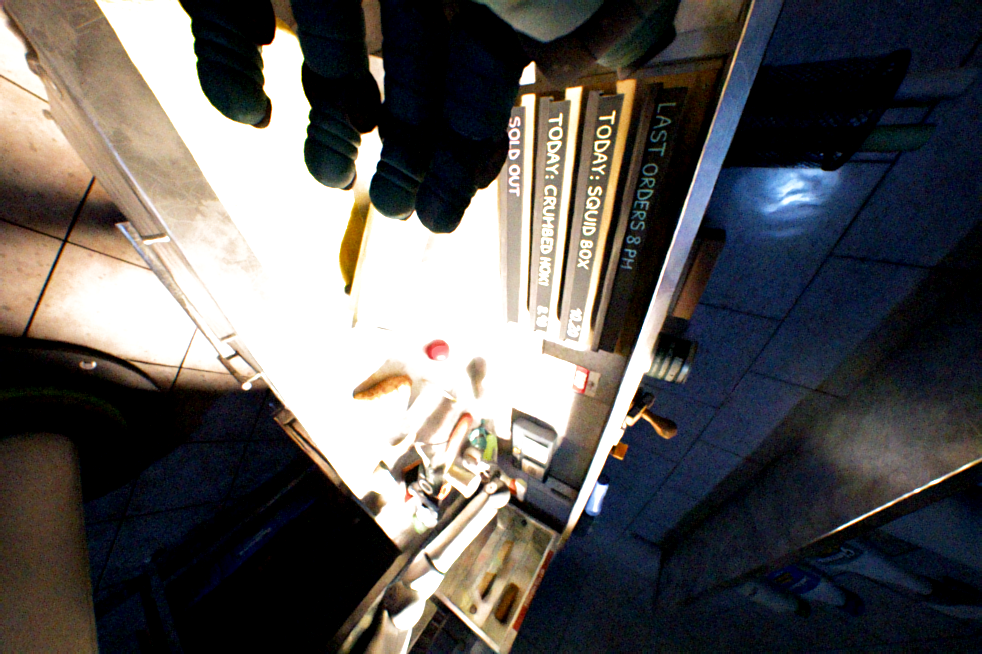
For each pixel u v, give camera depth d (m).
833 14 0.235
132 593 0.915
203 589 0.923
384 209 0.075
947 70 0.169
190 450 0.978
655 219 0.405
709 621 0.939
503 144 0.061
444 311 0.656
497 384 0.888
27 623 0.326
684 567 0.672
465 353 0.801
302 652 1.188
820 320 0.362
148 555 0.959
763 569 0.419
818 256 0.330
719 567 0.526
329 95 0.061
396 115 0.062
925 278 0.287
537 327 0.612
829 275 0.333
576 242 0.458
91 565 0.835
